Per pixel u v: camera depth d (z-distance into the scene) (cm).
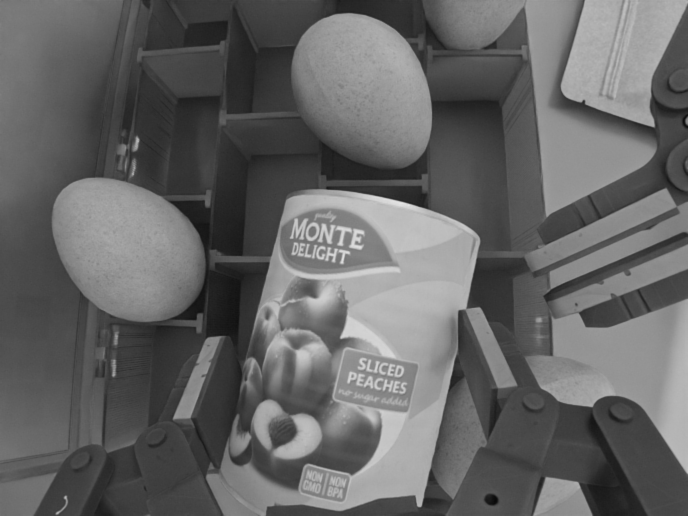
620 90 24.6
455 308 14.0
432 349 13.3
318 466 12.2
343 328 12.6
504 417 9.6
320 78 17.3
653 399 22.8
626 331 23.6
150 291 18.2
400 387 12.7
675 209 9.1
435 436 14.3
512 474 7.8
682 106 8.7
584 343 23.7
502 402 10.6
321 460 12.2
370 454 12.4
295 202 14.7
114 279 17.4
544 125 26.1
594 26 25.4
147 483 9.2
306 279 13.3
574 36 27.0
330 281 13.0
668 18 24.4
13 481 25.1
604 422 9.0
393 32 17.8
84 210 17.0
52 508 8.8
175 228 19.0
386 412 12.6
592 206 10.5
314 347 12.7
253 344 14.6
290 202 15.1
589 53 25.2
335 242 13.2
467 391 16.3
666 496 7.3
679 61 8.7
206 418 11.6
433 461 16.4
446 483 15.8
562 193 25.3
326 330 12.7
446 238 13.5
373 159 19.7
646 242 24.4
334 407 12.4
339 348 12.6
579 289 10.4
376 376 12.5
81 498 9.0
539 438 8.9
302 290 13.3
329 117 18.0
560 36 27.0
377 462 12.4
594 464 9.3
